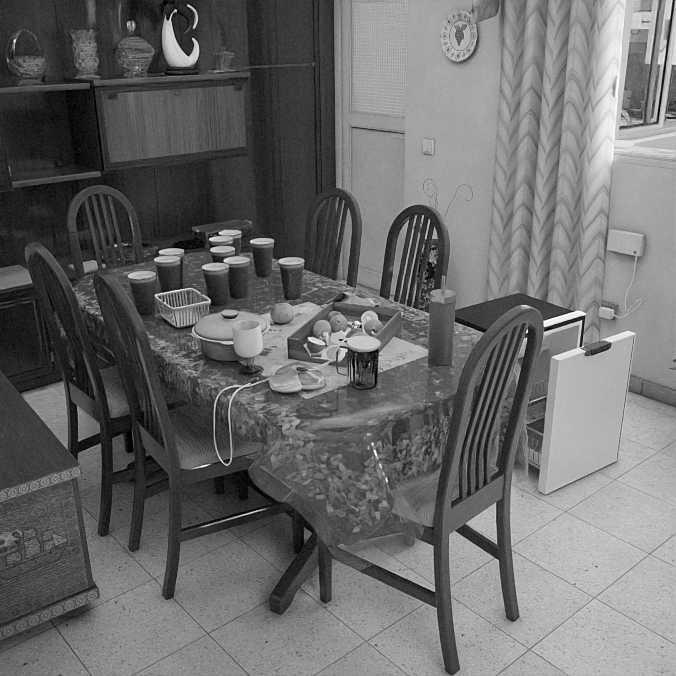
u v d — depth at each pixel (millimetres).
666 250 3520
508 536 2304
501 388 2044
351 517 1990
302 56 4887
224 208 4822
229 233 3231
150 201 4485
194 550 2701
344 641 2294
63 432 3503
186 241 4389
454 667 2171
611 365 2984
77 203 3361
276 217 5100
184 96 4079
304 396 2076
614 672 2173
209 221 4778
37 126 3964
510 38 3742
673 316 3573
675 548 2683
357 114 5033
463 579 2545
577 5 3423
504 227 4110
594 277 3787
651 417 3575
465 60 4103
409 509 2105
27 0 3772
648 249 3584
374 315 2515
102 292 2324
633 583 2518
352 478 1945
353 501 1969
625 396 3106
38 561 2236
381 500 1975
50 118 3994
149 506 2953
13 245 4050
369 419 1948
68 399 2874
